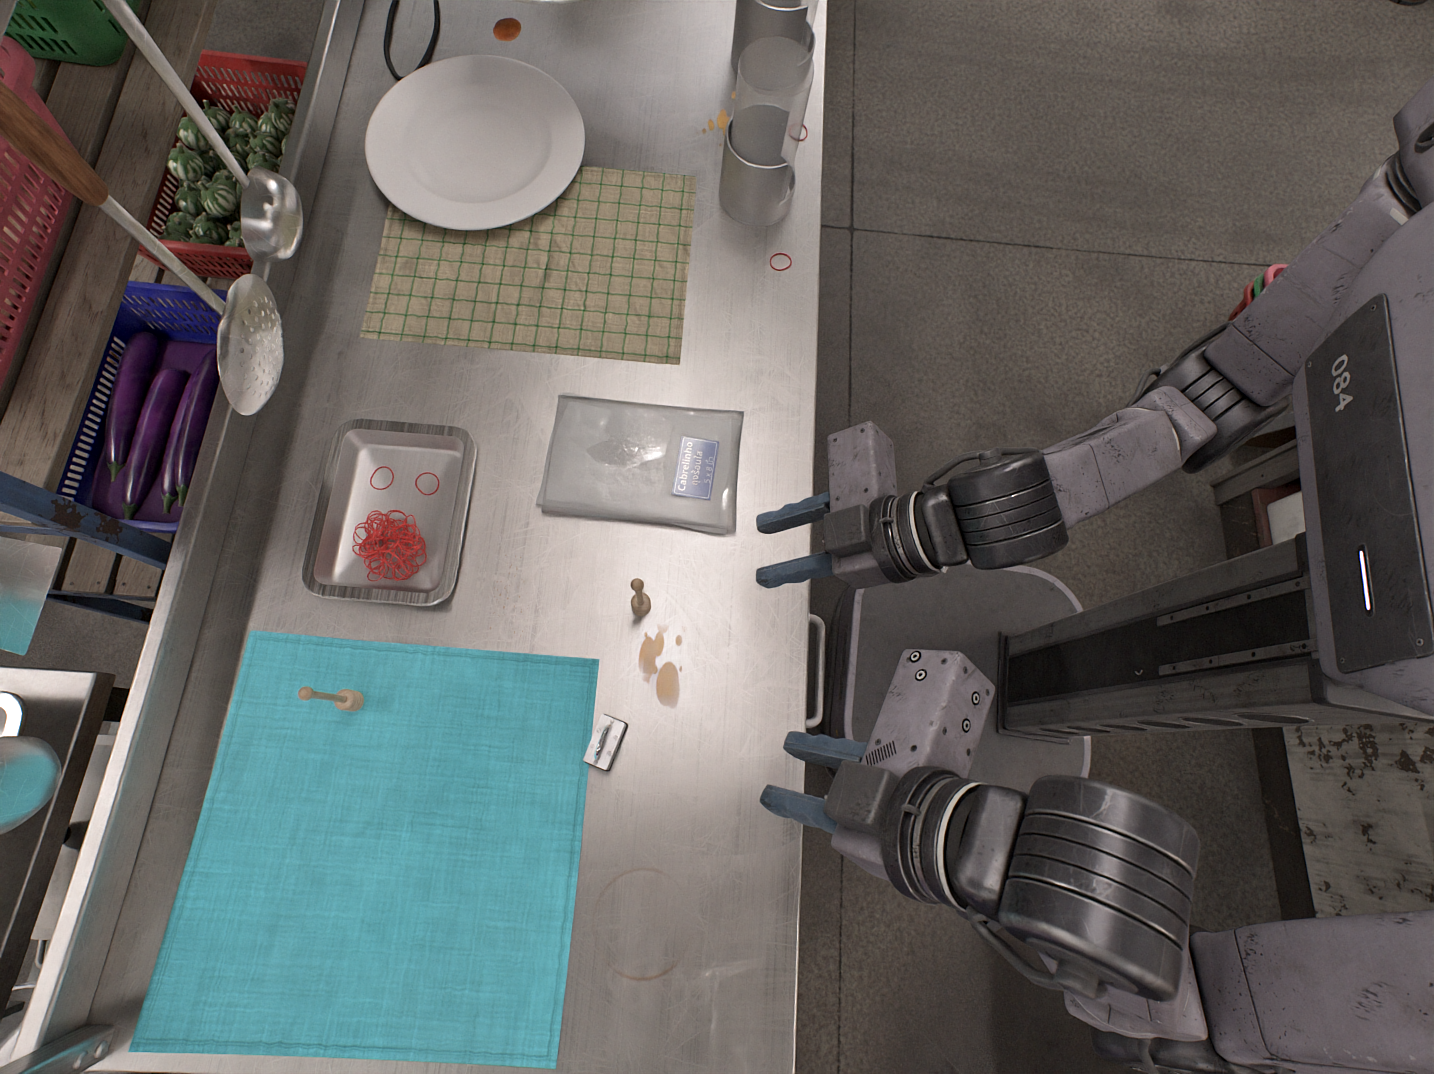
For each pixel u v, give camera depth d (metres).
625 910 0.704
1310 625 0.696
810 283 0.907
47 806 0.711
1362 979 0.400
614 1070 0.667
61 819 0.724
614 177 0.938
